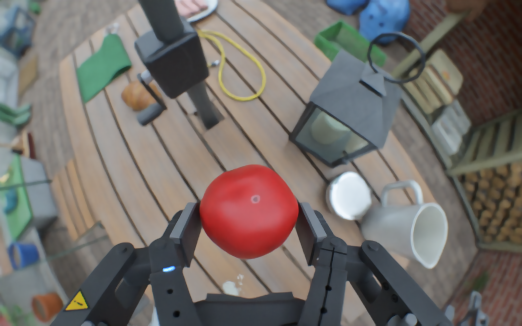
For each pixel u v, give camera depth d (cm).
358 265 7.7
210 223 9.9
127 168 40.2
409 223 26.7
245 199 9.6
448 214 123.0
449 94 101.6
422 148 132.4
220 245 10.3
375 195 44.7
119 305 5.2
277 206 9.9
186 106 44.5
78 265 91.9
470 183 111.5
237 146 43.5
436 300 106.8
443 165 131.6
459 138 121.0
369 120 24.9
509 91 81.9
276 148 44.1
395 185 34.5
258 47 49.8
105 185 38.7
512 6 46.7
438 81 103.2
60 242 93.0
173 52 19.5
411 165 46.5
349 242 41.1
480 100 113.0
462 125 122.2
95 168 39.2
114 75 44.6
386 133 25.9
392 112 26.4
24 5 131.6
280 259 39.2
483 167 91.3
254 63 48.5
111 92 43.7
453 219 122.5
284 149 44.2
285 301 5.6
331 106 25.7
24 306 48.3
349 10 151.2
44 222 89.7
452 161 127.0
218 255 38.3
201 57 23.4
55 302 53.7
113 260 6.1
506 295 62.1
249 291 37.2
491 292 75.6
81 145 39.9
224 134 43.8
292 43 51.1
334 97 25.2
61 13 138.8
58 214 97.1
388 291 5.8
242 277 37.7
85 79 43.4
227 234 9.6
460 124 122.0
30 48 124.5
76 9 140.5
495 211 100.8
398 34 15.7
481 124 122.9
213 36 49.6
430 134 127.9
